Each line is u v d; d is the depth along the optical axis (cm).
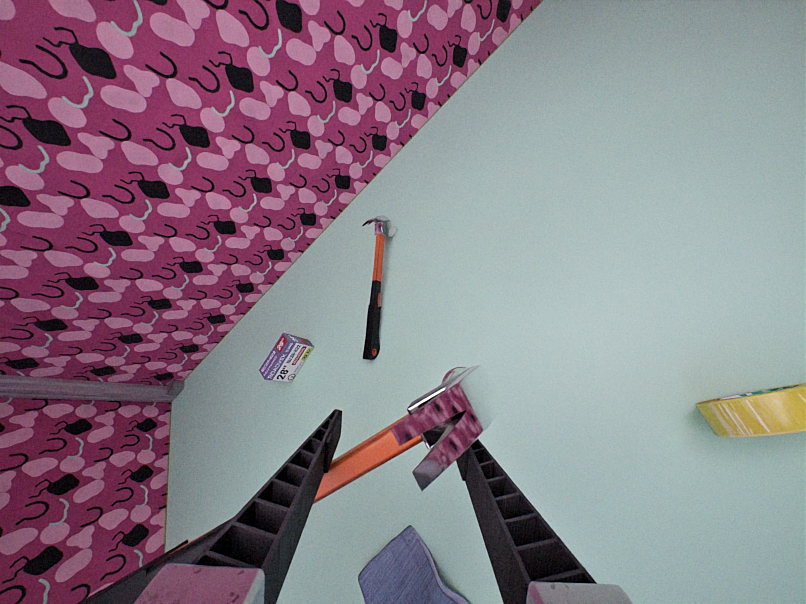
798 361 28.1
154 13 42.7
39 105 43.0
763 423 22.6
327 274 75.4
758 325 30.5
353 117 67.1
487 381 13.8
